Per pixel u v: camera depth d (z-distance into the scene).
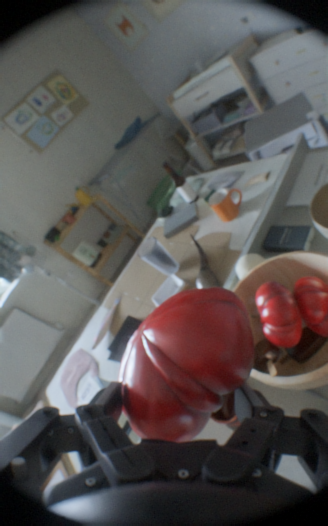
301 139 0.764
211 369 0.124
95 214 2.799
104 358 0.882
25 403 2.483
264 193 0.834
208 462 0.065
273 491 0.059
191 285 0.800
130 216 3.074
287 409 0.423
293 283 0.496
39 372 2.573
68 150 2.536
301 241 0.582
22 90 2.172
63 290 2.666
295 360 0.432
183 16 1.938
